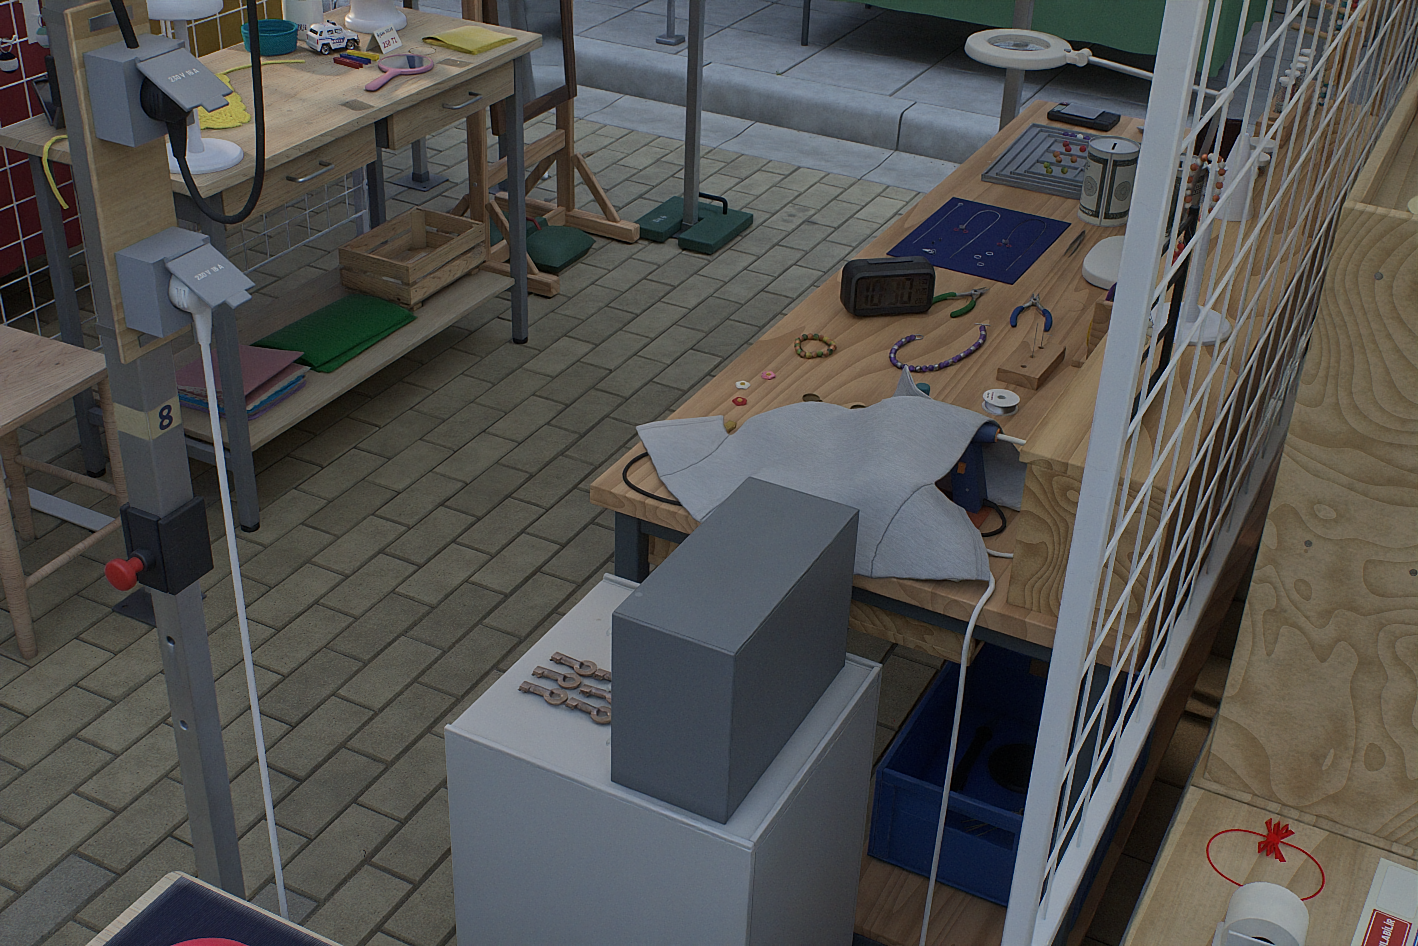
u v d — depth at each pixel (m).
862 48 5.912
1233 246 2.315
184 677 1.567
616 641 1.676
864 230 4.783
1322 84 2.501
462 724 1.845
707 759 1.691
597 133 5.394
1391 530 1.448
